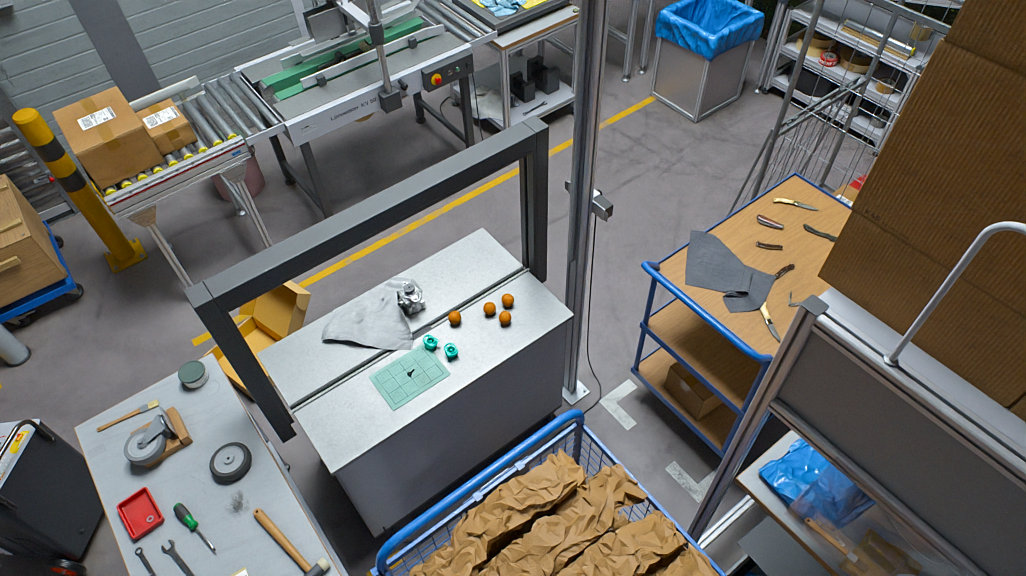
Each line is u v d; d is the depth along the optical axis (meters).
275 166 4.371
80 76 3.795
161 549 1.911
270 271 1.808
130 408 2.216
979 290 1.079
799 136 4.372
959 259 1.082
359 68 3.567
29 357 3.470
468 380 2.354
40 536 2.533
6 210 3.400
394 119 4.644
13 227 3.313
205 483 2.040
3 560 2.814
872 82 4.113
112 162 2.987
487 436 2.774
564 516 1.689
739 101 4.632
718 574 1.627
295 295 3.287
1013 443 1.075
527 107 4.404
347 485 2.305
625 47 5.111
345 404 2.311
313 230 1.890
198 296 1.751
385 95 3.455
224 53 4.214
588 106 1.947
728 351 2.689
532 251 2.569
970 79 0.948
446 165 2.046
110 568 2.777
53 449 2.567
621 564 1.595
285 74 3.539
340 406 2.307
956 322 1.136
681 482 2.922
